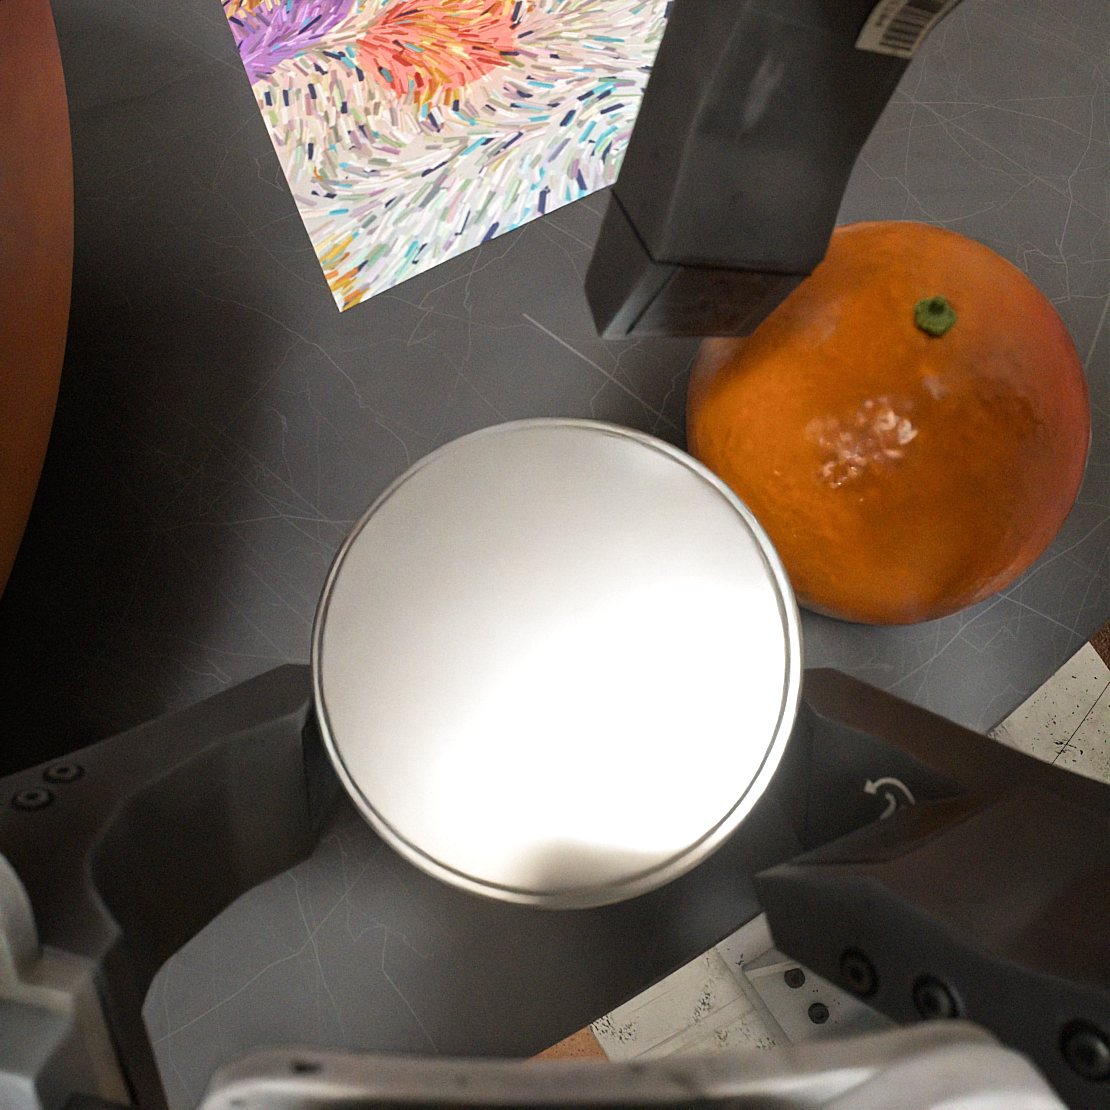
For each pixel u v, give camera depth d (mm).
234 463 213
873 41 84
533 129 262
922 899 59
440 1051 149
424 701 110
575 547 119
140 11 305
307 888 166
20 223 121
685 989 359
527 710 109
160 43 294
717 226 94
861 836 80
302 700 112
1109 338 224
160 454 215
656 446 130
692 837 101
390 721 109
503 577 118
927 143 258
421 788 104
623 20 285
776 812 173
